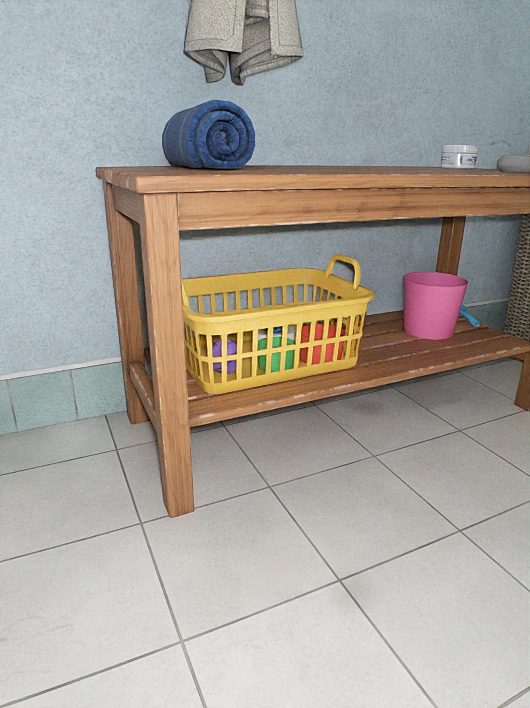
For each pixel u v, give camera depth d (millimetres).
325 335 765
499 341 952
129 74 772
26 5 681
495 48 1049
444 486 763
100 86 761
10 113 722
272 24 664
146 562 615
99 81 758
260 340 811
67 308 862
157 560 618
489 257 1270
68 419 927
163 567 608
